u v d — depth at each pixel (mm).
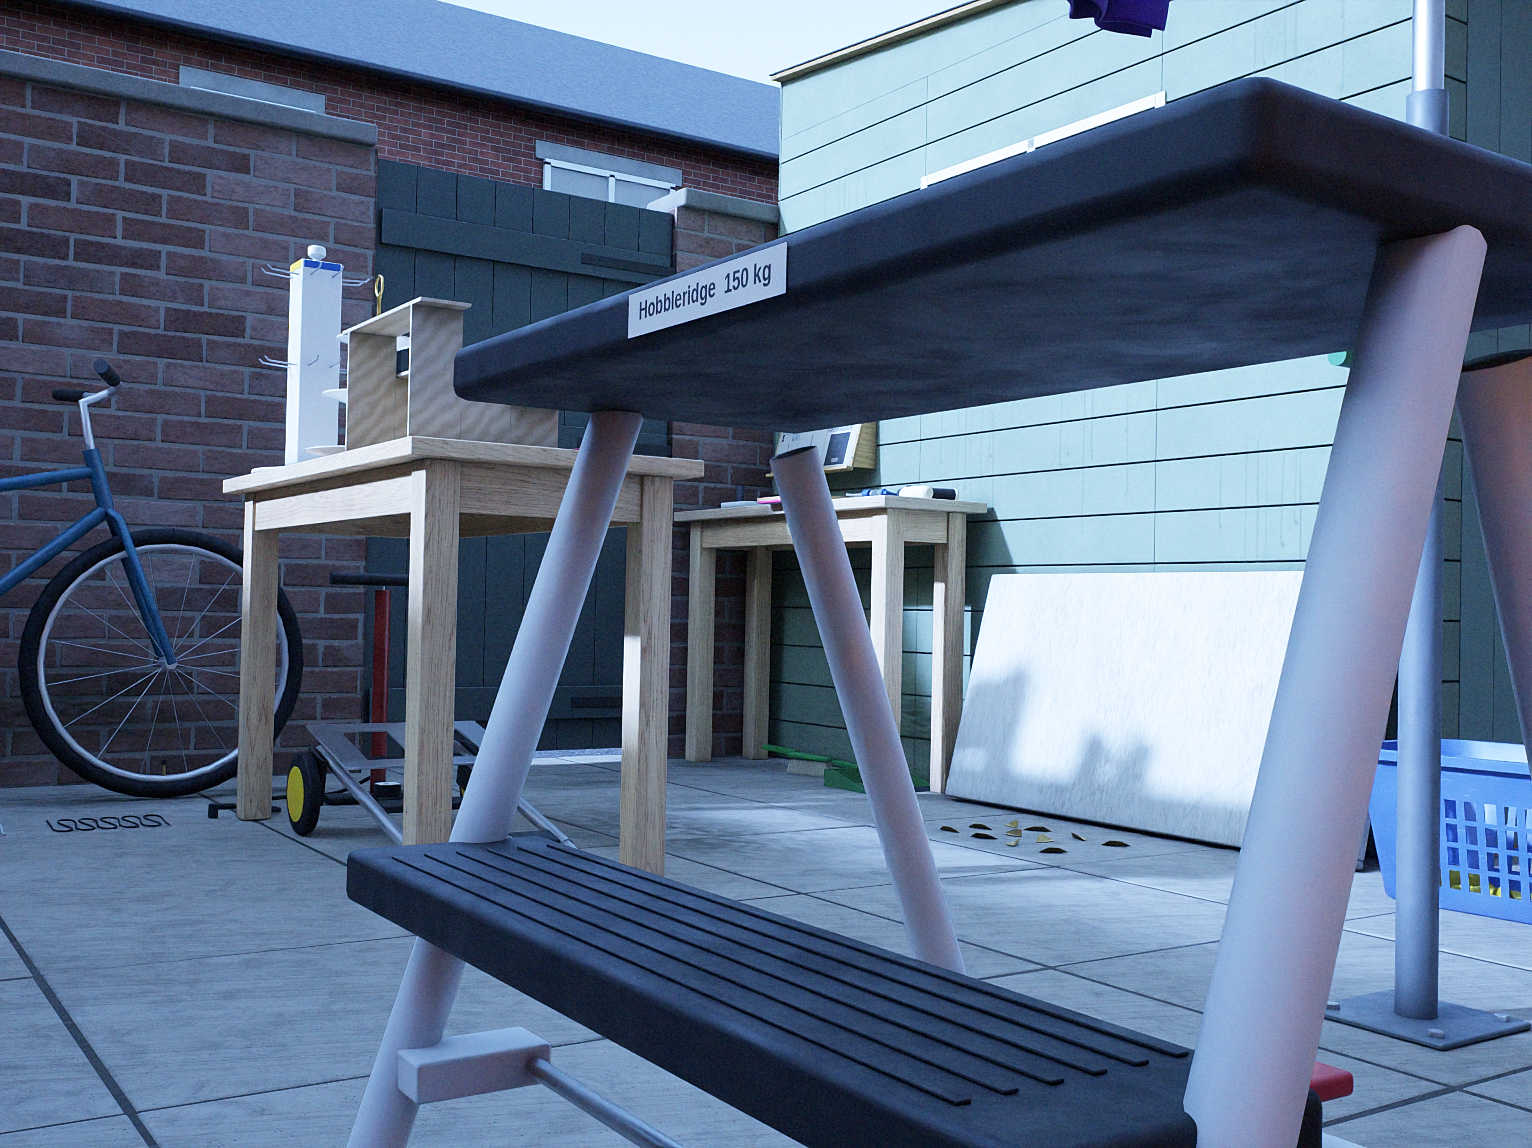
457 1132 1398
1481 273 321
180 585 4005
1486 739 3148
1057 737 3674
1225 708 3286
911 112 4469
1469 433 392
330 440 3297
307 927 2256
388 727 3228
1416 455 307
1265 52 3402
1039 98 4013
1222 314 403
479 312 4502
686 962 400
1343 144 292
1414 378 310
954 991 378
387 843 3050
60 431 3843
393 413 2770
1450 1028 1796
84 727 3872
